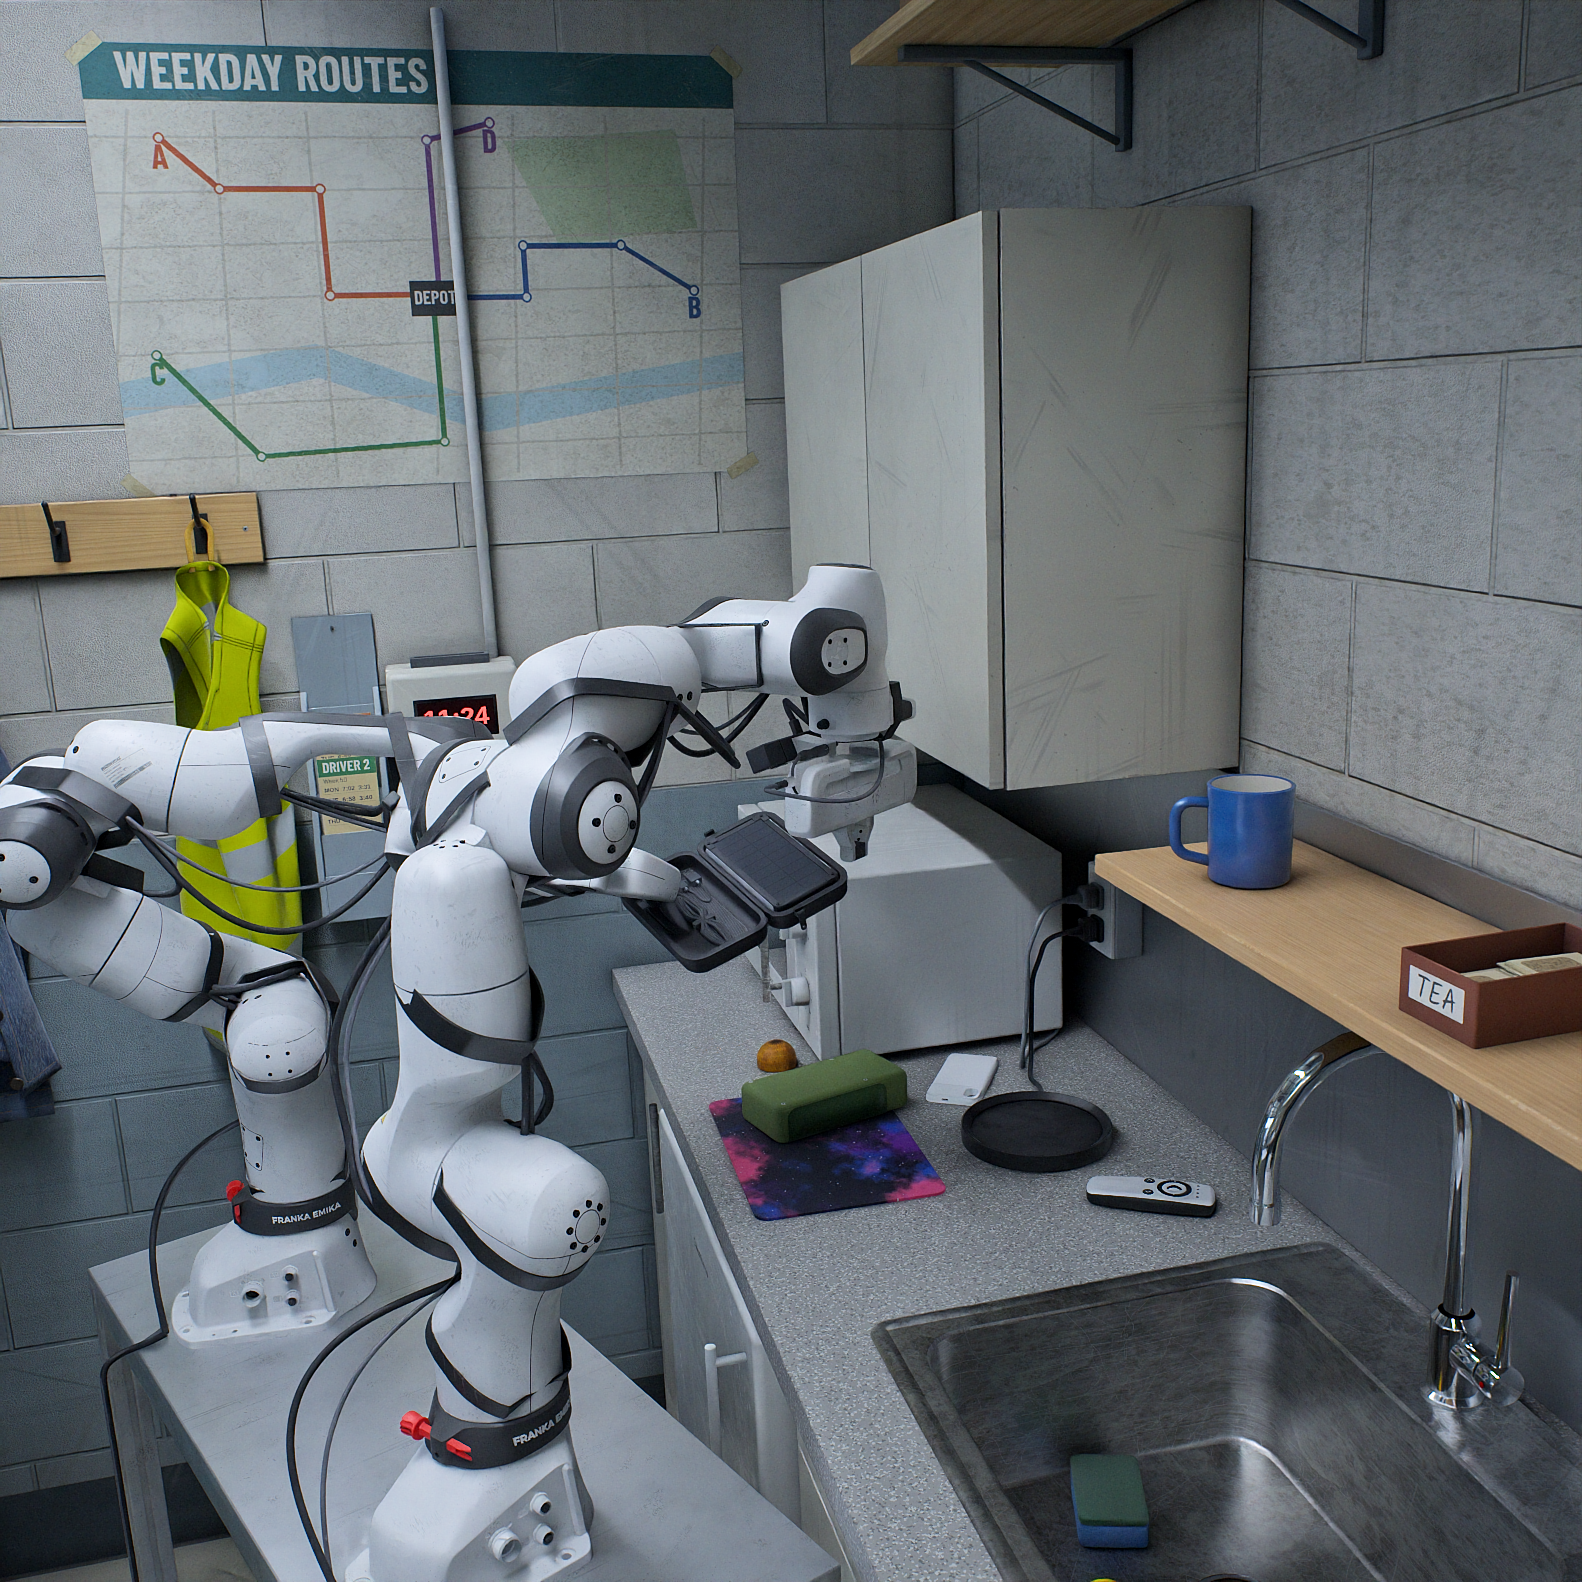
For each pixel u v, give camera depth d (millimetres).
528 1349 1344
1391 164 1424
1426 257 1389
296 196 2228
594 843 1269
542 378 2364
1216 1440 1613
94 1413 2532
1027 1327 1543
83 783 1554
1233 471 1707
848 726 1665
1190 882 1534
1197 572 1722
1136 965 2084
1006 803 2485
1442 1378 1376
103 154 2157
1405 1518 1384
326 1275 1761
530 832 1267
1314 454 1585
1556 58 1218
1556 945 1227
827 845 2246
